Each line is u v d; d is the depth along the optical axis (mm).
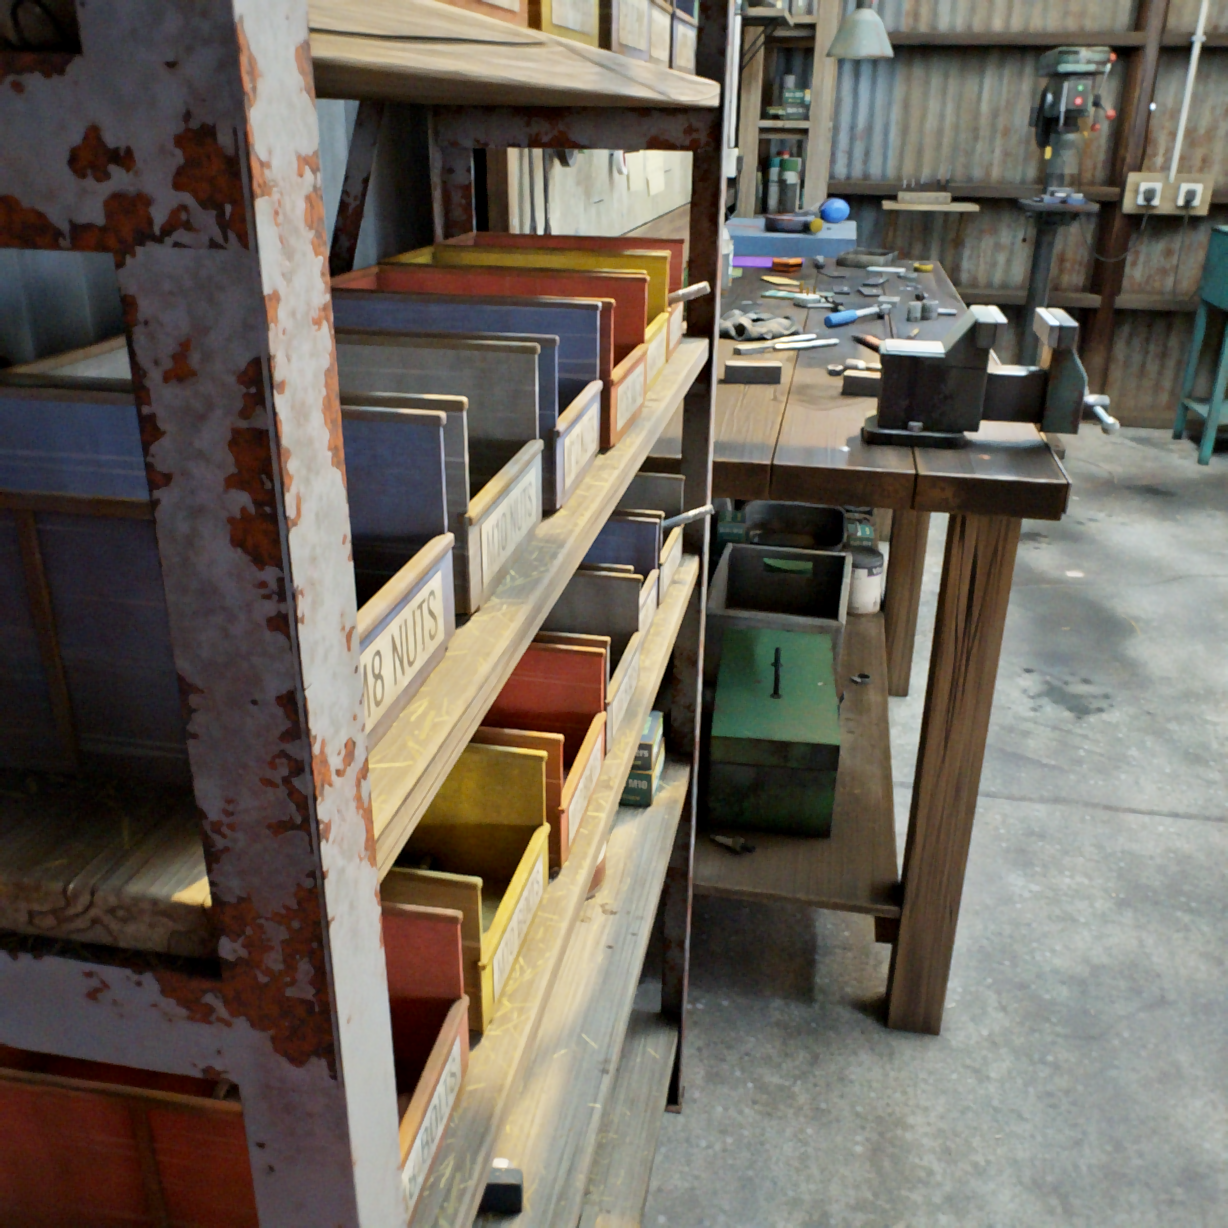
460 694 448
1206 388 5302
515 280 871
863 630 2586
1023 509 1382
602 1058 955
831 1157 1531
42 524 352
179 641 287
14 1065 560
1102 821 2282
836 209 4136
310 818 301
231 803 304
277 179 250
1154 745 2565
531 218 1458
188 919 330
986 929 1970
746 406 1697
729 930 1958
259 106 240
